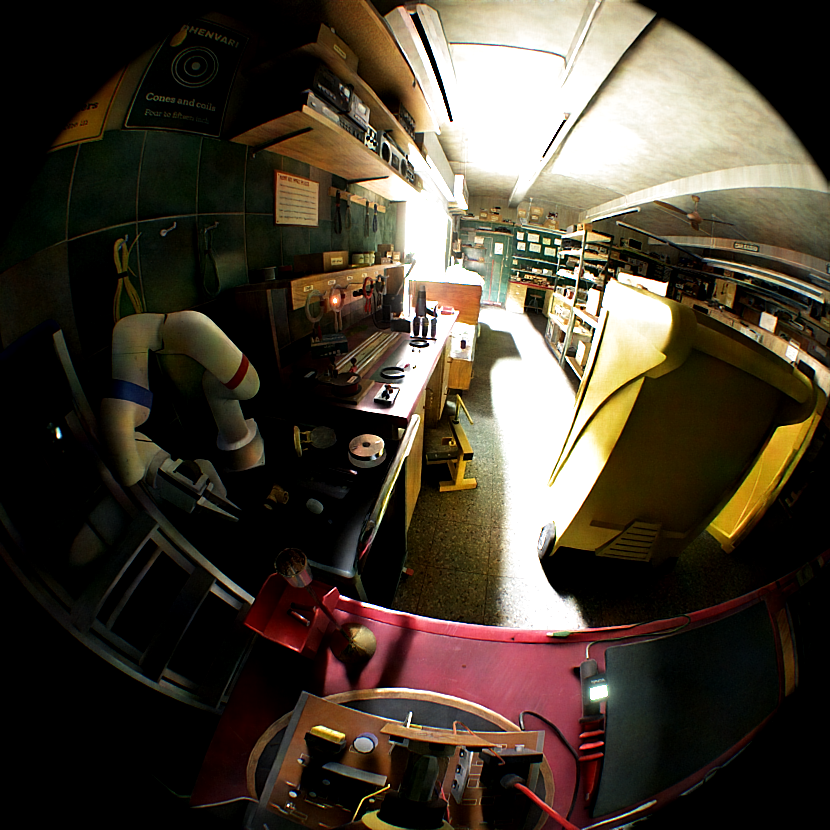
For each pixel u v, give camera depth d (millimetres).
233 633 523
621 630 325
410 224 10036
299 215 887
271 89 332
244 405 867
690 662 208
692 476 757
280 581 380
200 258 538
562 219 5724
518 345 4265
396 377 992
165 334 341
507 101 1429
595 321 2465
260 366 833
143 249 349
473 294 2149
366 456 664
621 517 968
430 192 2586
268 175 645
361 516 577
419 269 11037
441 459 1849
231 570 755
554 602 1047
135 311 388
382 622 371
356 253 1324
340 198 1129
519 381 3083
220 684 372
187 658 466
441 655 327
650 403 710
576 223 5679
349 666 299
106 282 281
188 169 354
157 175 277
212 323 398
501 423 2332
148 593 412
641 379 682
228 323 722
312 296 781
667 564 1000
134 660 252
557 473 1453
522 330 5152
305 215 923
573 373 3448
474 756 154
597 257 2951
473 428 2250
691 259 4876
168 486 354
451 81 711
